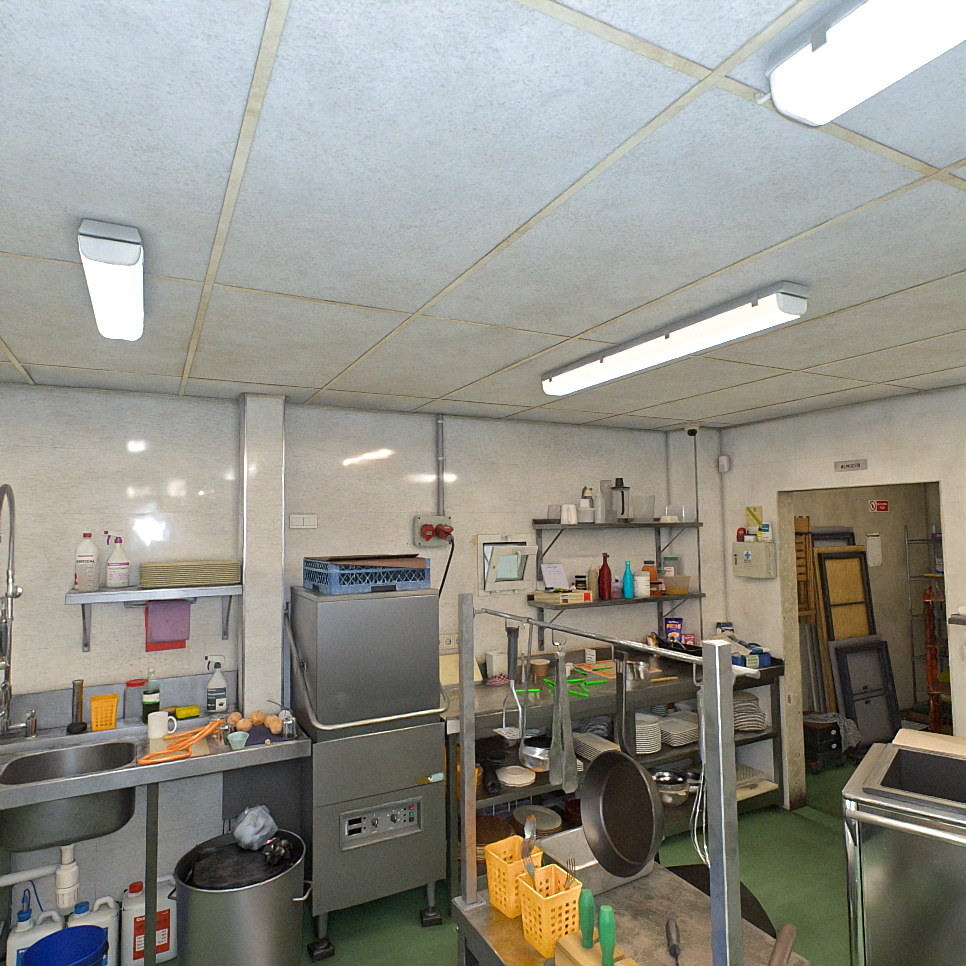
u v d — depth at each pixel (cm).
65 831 241.9
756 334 236.7
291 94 102.4
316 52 93.5
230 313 205.6
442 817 302.5
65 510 303.2
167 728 291.8
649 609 463.2
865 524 586.2
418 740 299.3
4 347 238.3
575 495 439.2
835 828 388.0
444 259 166.4
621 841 123.6
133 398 319.2
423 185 130.3
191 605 325.6
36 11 85.4
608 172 126.4
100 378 290.2
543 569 419.4
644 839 118.7
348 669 287.1
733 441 457.5
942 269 177.8
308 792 283.0
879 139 116.8
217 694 315.4
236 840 266.2
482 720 315.1
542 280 181.6
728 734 91.4
